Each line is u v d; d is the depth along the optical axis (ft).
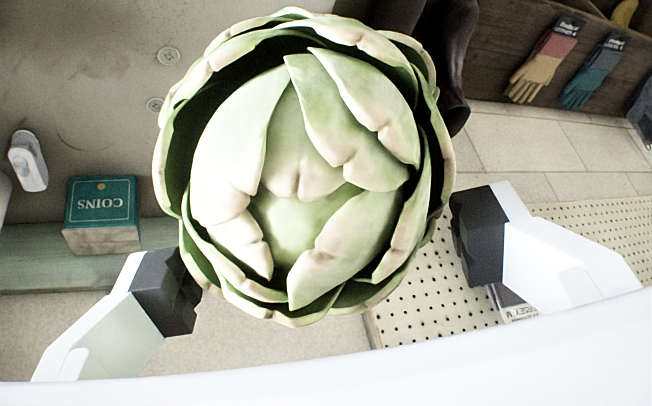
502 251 0.296
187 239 0.374
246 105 0.256
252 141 0.222
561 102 3.997
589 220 3.228
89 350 0.277
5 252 1.861
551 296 0.267
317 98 0.246
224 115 0.272
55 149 1.631
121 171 1.866
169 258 0.334
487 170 3.294
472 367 0.170
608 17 5.100
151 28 1.309
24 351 1.693
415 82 0.346
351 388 0.175
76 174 1.796
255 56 0.420
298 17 0.398
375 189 0.228
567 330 0.172
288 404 0.175
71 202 1.727
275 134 0.235
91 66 1.358
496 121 3.714
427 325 2.305
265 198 0.232
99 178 1.833
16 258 1.866
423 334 2.268
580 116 4.306
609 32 3.335
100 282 1.951
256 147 0.215
